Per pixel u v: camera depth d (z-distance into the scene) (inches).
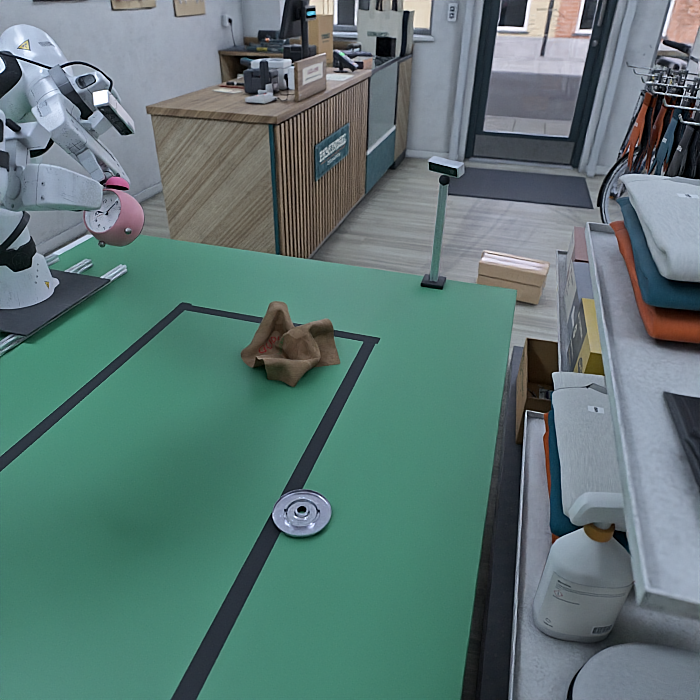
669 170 54.02
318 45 151.64
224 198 109.41
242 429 40.81
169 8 167.22
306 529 33.30
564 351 62.55
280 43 195.09
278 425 41.23
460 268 133.71
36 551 31.92
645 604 15.03
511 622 54.85
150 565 31.27
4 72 35.10
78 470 37.19
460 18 189.32
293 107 104.69
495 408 43.26
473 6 185.88
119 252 66.61
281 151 103.85
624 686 27.44
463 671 26.72
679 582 15.58
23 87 35.95
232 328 52.55
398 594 30.02
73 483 36.23
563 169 206.45
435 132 210.34
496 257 121.86
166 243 69.07
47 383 45.05
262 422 41.49
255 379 45.92
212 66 194.84
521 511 37.62
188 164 107.84
